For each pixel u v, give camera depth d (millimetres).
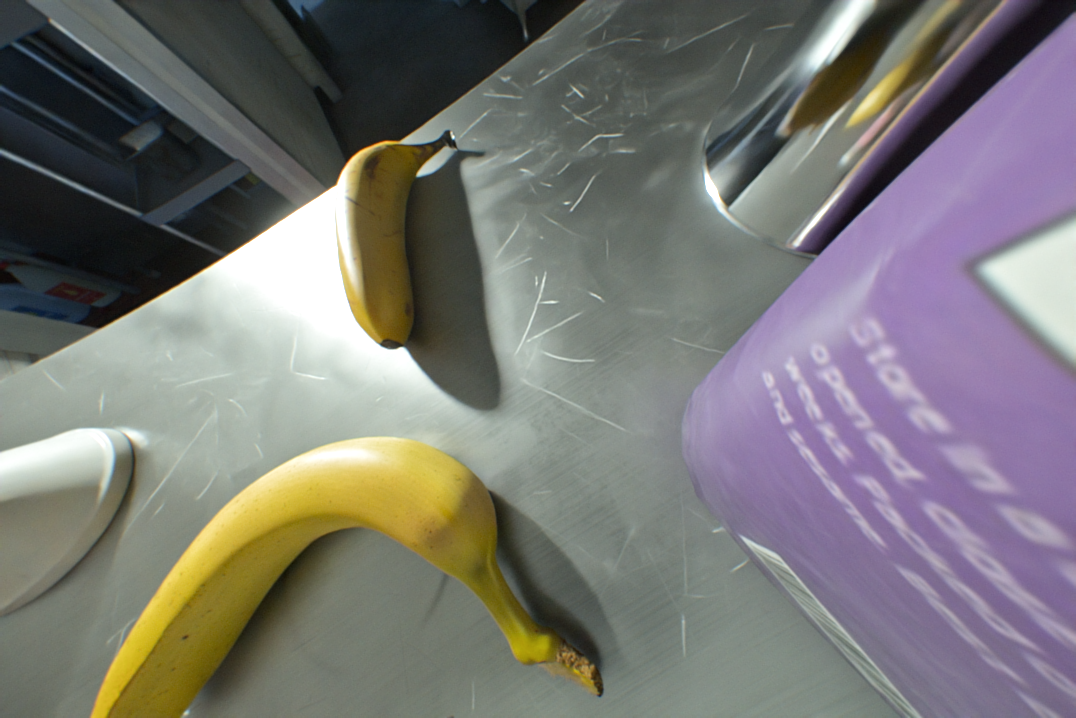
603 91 193
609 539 115
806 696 92
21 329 317
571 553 117
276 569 129
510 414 141
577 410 133
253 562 120
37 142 1397
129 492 184
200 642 122
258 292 217
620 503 118
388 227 170
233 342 207
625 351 136
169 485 179
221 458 176
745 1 183
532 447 133
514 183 188
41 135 1387
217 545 118
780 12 174
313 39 2169
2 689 162
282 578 144
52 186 1494
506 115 210
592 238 160
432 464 116
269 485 122
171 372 211
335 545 142
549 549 119
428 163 216
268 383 187
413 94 1902
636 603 107
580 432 130
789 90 116
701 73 176
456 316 167
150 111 1378
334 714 121
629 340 137
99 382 224
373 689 120
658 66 187
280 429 173
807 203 120
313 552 144
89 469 181
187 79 871
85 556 176
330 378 176
